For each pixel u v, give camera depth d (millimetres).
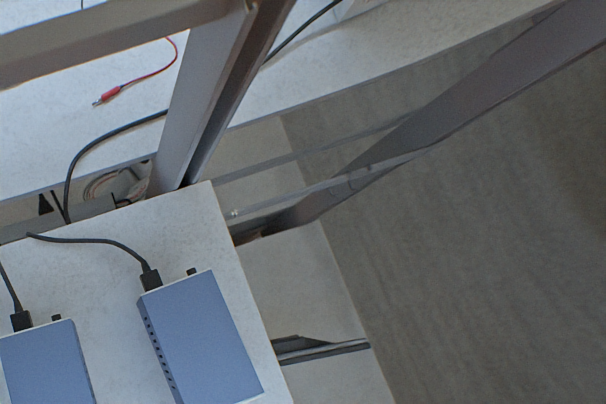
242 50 445
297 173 1556
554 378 2291
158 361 662
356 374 1476
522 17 743
